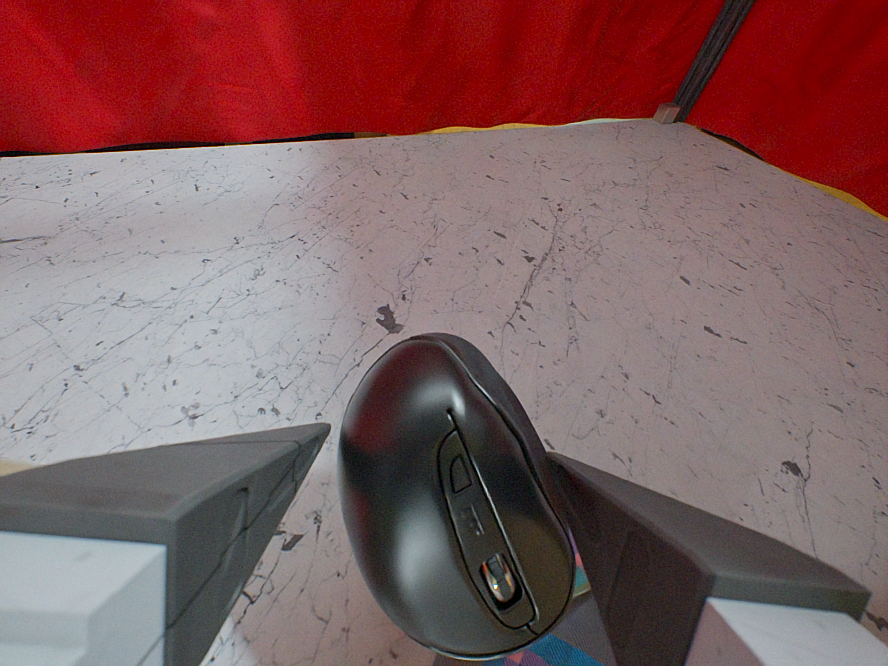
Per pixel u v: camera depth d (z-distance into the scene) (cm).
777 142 48.3
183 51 36.1
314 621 14.0
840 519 17.8
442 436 7.3
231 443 6.5
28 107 35.7
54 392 20.0
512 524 7.8
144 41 35.2
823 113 43.0
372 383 8.6
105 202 33.3
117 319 23.9
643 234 35.1
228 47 37.1
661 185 42.9
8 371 20.8
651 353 24.6
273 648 13.5
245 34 36.8
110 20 33.6
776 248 34.7
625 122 58.3
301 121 45.3
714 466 19.3
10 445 18.0
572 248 32.7
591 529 7.2
